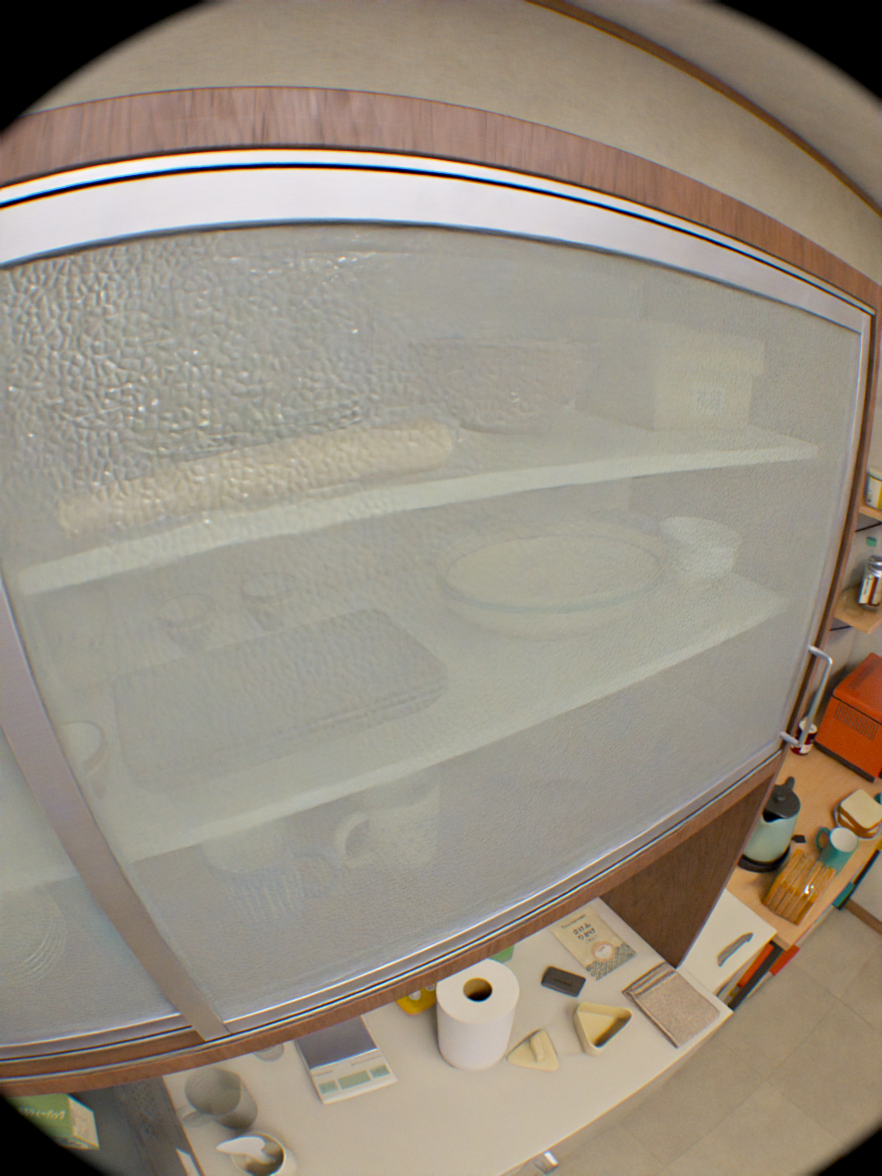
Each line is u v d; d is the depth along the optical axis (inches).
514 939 18.71
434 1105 27.10
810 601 22.20
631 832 20.89
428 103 6.82
